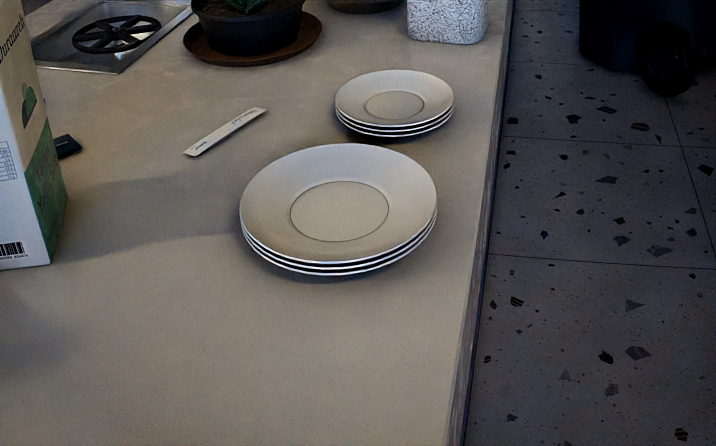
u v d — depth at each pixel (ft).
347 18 3.084
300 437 1.163
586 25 9.290
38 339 1.358
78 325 1.404
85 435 1.144
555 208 6.440
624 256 5.763
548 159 7.224
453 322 1.424
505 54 3.251
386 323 1.426
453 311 1.455
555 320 5.122
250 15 2.688
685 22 8.026
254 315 1.449
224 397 1.243
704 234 5.964
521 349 4.869
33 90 1.640
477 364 4.755
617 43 8.894
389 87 2.330
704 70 9.042
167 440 1.146
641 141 7.477
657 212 6.303
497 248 5.941
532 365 4.724
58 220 1.700
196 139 2.143
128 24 3.140
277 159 2.033
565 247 5.914
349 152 1.914
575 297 5.341
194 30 2.920
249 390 1.261
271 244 1.548
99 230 1.716
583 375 4.613
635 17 8.644
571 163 7.137
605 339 4.912
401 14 3.114
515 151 7.391
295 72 2.583
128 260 1.611
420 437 1.161
